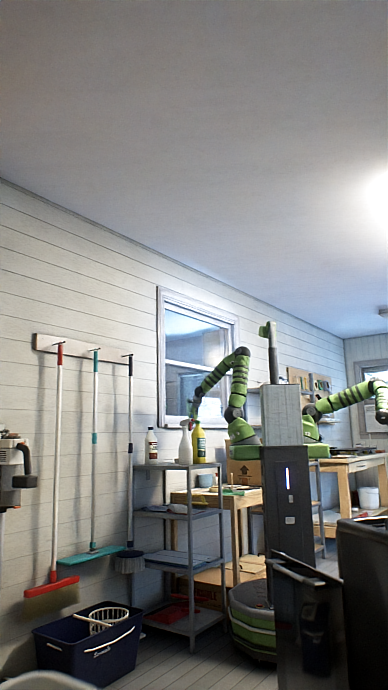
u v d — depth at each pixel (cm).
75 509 251.2
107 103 189.7
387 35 160.6
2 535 204.8
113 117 198.1
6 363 229.4
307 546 239.2
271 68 173.8
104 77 176.1
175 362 344.6
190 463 272.1
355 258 364.0
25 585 222.0
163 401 322.1
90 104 190.1
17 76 174.6
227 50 165.2
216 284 402.4
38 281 251.3
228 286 418.5
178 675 223.0
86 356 269.0
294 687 129.2
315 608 121.0
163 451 316.5
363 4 148.8
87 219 286.9
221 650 248.1
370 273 398.9
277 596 140.1
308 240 328.1
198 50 164.9
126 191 257.4
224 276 397.4
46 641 208.0
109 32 156.7
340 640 110.7
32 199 255.3
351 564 108.3
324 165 237.2
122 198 264.7
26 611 212.7
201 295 380.5
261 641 229.3
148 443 287.9
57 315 258.6
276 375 273.9
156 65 171.0
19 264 242.8
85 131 206.6
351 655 107.3
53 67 170.8
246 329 435.4
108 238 300.1
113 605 248.1
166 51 165.0
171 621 260.1
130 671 226.7
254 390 405.9
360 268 386.3
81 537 251.8
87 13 149.5
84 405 265.6
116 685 215.4
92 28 155.0
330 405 274.8
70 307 266.7
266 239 324.7
